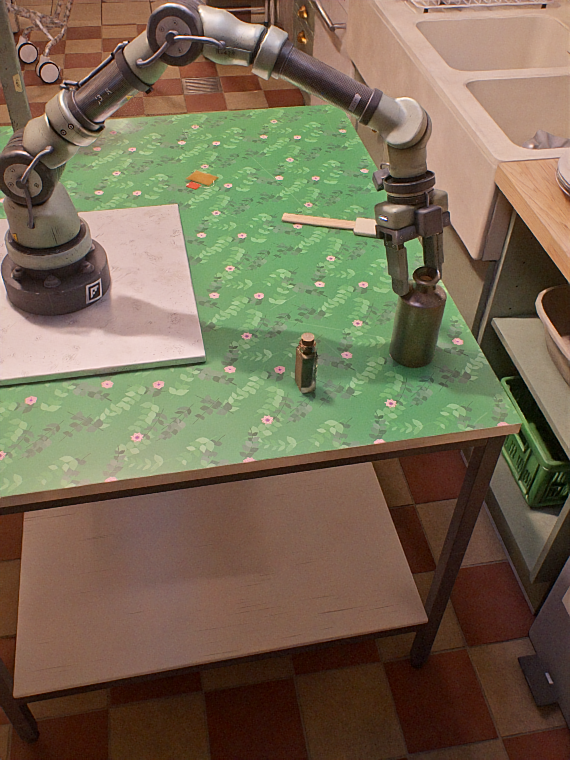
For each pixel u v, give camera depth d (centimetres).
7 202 110.4
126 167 155.1
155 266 128.2
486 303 170.1
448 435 104.6
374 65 213.9
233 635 144.5
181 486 102.3
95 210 143.1
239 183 151.5
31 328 115.9
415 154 96.5
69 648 141.9
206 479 102.3
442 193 101.0
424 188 97.6
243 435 103.1
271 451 101.2
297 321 120.8
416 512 193.9
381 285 128.2
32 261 113.0
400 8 209.1
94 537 159.6
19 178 104.9
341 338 118.1
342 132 168.5
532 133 183.7
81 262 119.5
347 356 115.1
